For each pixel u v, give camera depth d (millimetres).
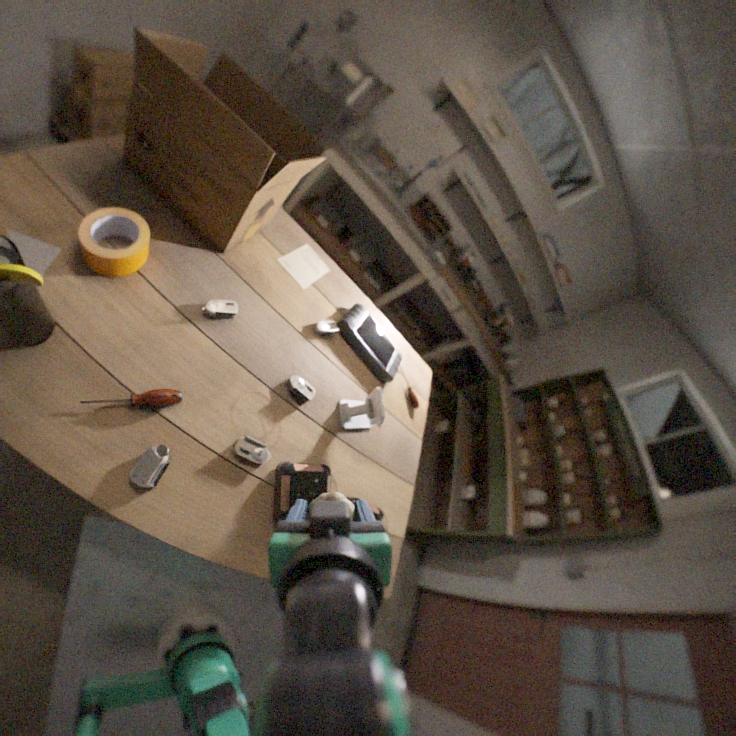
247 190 332
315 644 55
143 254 292
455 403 2354
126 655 167
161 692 140
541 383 1852
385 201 1438
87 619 158
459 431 1928
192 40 754
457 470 1699
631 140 838
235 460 345
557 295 2039
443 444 2357
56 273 201
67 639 126
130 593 222
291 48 939
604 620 697
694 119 407
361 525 149
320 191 1993
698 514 637
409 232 1554
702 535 569
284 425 435
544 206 1596
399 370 785
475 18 784
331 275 692
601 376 1586
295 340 522
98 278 251
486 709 677
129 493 216
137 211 314
